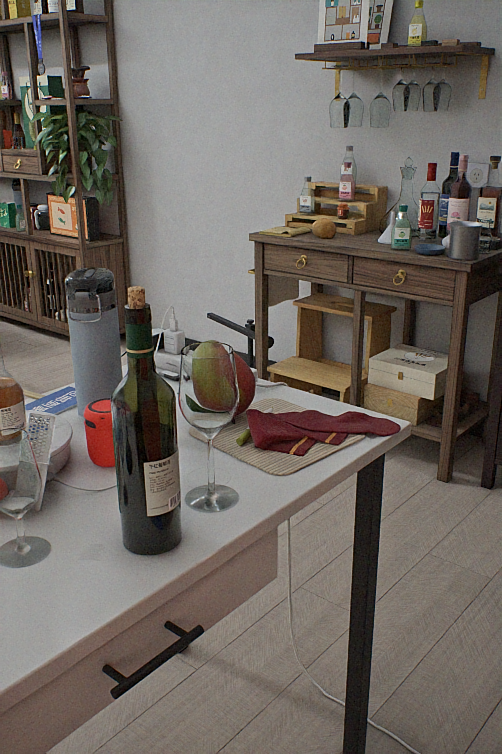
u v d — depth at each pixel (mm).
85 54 3767
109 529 935
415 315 2947
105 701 833
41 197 4352
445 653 1773
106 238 3886
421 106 2687
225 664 1747
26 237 4027
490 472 2491
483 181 2607
